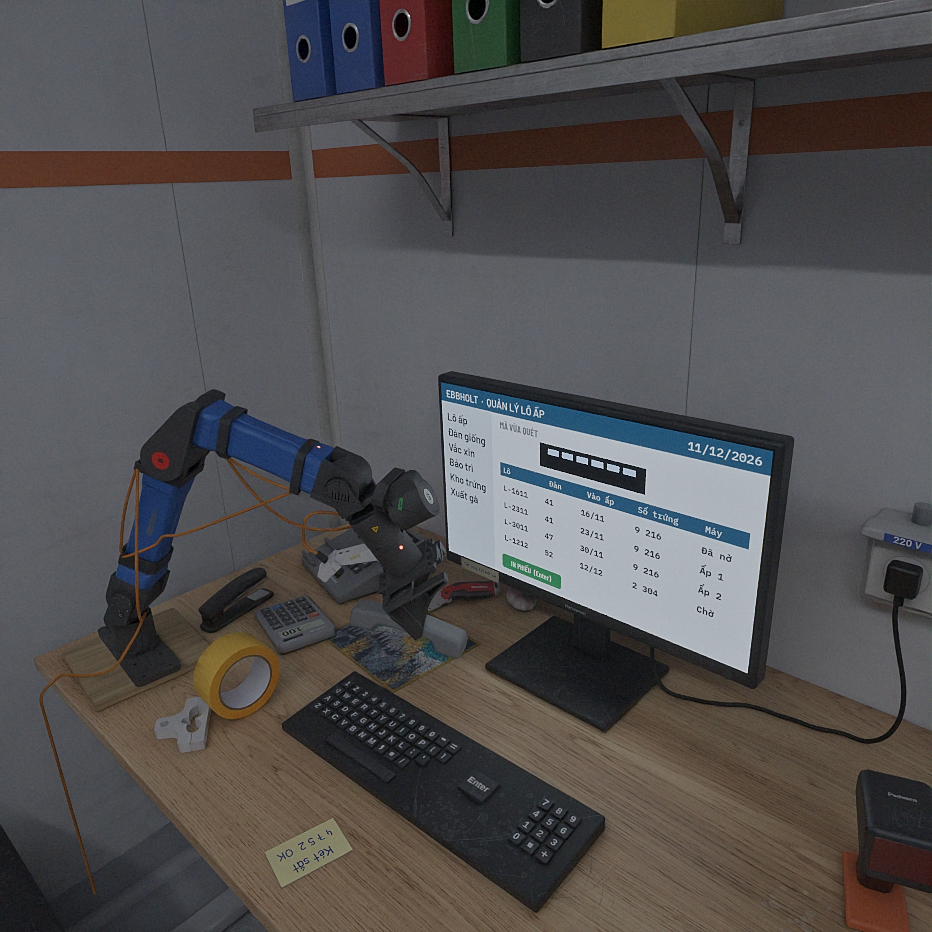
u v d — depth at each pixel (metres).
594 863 0.819
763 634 0.901
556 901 0.778
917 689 0.992
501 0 0.790
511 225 1.239
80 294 1.301
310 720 1.037
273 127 1.120
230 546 1.639
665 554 0.959
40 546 1.342
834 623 1.046
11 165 1.184
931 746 0.964
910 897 0.767
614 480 0.981
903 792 0.703
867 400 0.934
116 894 1.609
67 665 1.202
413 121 1.324
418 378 1.506
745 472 0.851
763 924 0.746
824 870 0.800
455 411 1.155
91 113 1.253
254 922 1.566
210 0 1.356
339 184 1.508
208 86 1.387
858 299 0.909
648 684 1.085
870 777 0.723
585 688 1.081
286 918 0.771
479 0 0.862
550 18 0.756
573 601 1.095
